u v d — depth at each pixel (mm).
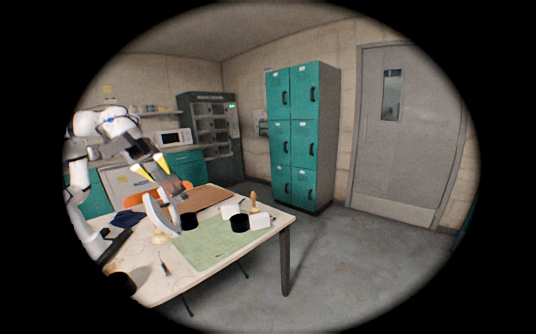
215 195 1078
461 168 1260
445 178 1373
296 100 1615
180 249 615
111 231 710
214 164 2632
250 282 1160
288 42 1915
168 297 423
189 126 2381
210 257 577
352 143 1841
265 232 709
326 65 1451
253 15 1396
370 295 983
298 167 1858
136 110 2112
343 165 1990
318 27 1634
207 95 2311
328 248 1465
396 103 4157
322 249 1459
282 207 2205
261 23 1570
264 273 1237
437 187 1436
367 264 1252
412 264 1183
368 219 1851
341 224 1798
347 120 1804
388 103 4279
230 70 2692
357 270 1206
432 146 1379
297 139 1746
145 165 1844
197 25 1487
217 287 1116
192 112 2224
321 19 1480
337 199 2172
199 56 2417
